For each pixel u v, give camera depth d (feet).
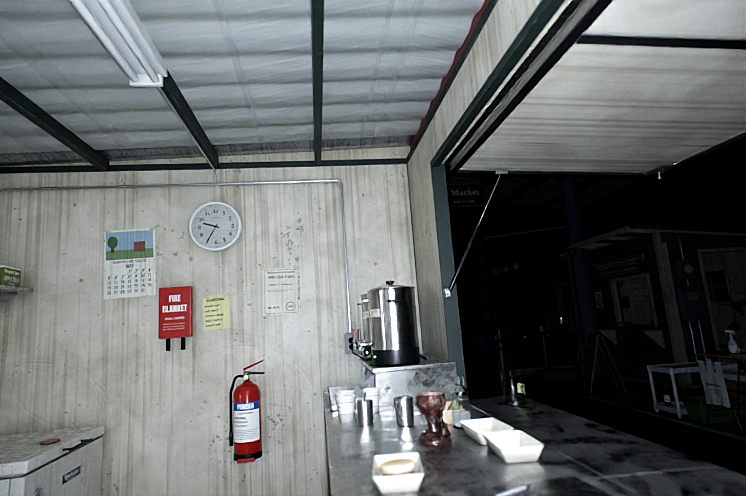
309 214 9.529
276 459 8.684
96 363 8.614
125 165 9.257
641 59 4.492
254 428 8.251
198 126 7.904
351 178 9.761
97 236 8.988
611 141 6.501
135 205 9.165
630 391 23.406
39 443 7.250
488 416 5.766
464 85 6.137
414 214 9.492
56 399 8.445
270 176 9.570
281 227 9.419
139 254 9.015
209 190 9.379
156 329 8.826
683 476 3.446
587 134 6.237
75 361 8.581
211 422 8.664
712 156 31.183
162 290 8.827
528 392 24.833
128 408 8.548
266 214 9.428
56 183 9.068
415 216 9.410
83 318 8.717
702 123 5.990
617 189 40.472
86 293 8.795
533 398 23.062
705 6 3.777
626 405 20.281
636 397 21.814
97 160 8.740
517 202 47.527
